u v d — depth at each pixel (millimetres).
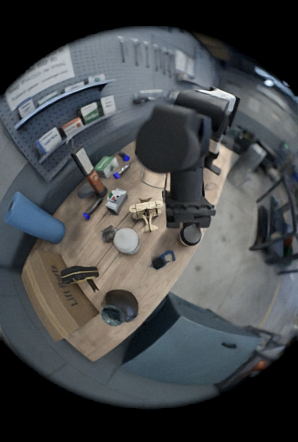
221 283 1021
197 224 165
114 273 348
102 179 526
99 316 275
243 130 1425
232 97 101
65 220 439
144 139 87
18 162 176
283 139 755
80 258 368
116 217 435
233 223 1328
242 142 1869
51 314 156
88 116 272
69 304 202
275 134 881
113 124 448
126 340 456
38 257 231
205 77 531
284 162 1119
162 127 73
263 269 982
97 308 289
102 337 231
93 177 379
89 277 274
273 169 1487
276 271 897
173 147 78
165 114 65
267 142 1250
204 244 1240
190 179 145
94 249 384
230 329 284
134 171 536
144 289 324
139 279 339
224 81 713
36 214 252
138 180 509
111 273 348
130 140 642
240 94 776
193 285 1052
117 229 397
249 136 1421
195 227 296
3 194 158
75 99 196
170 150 81
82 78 127
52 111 164
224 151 636
